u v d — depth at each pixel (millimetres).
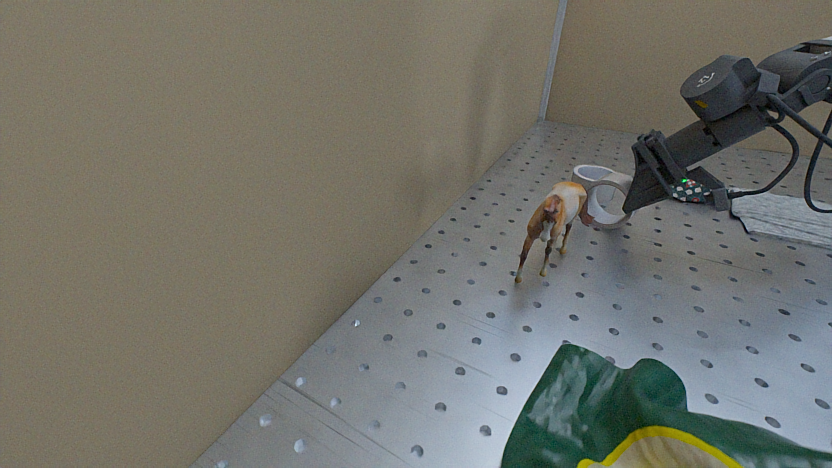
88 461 244
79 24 181
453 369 409
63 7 175
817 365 414
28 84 172
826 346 437
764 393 385
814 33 860
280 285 360
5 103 167
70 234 201
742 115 484
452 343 441
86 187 201
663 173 608
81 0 180
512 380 397
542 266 568
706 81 471
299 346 415
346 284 468
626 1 996
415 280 540
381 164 462
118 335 238
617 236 641
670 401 331
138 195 225
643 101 1088
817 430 352
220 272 294
